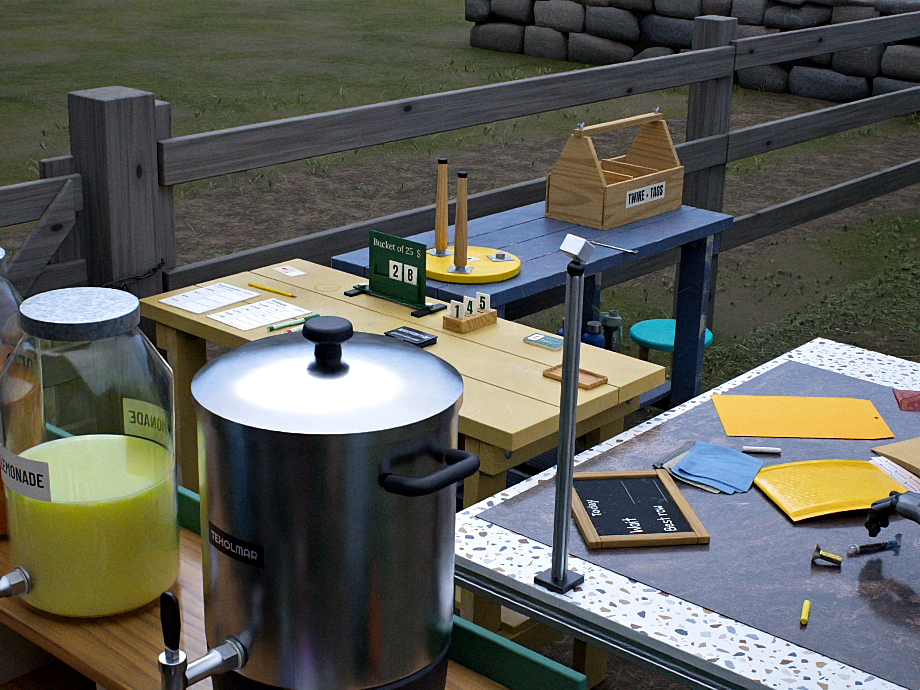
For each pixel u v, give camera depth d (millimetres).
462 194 3702
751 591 2391
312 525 1293
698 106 5507
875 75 10740
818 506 2655
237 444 1293
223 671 1350
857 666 2181
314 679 1345
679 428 3036
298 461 1274
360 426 1270
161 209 3637
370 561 1315
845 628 2286
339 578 1312
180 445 3537
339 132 3986
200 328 3357
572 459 2333
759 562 2487
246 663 1363
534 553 2503
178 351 3461
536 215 4424
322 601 1318
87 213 3552
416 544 1340
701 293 4478
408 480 1275
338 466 1276
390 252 3508
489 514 2636
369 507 1297
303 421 1269
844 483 2740
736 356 5616
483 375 3076
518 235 4204
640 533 2561
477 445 2871
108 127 3430
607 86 4862
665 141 4520
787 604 2353
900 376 3366
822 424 3070
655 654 2270
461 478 1304
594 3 12213
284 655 1341
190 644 1573
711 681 2223
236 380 1327
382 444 1278
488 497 2932
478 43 13185
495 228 4270
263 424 1271
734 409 3139
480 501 2915
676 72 5151
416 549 1341
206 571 1388
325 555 1303
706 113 5491
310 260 4020
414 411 1300
